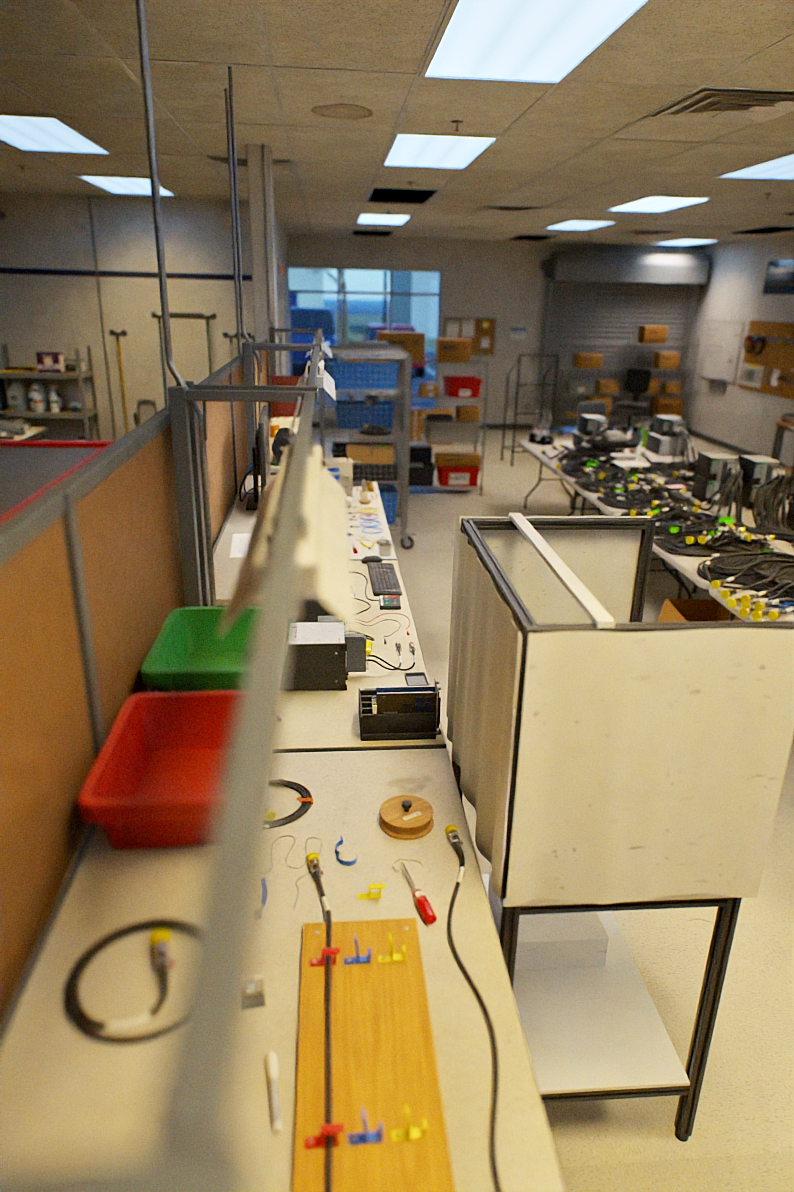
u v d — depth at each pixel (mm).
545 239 12298
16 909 1018
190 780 1419
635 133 4390
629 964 2489
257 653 531
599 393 13412
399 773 2270
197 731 1510
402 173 6007
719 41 2821
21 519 1049
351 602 889
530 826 1747
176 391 1899
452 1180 1217
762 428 11524
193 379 8664
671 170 5610
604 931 2467
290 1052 1433
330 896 1802
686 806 1770
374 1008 1502
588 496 6260
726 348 12514
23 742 1044
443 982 1584
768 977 2745
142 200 8010
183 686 1623
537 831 1761
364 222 10091
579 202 7569
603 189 6642
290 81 3472
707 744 1716
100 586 1400
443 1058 1428
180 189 7315
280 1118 1311
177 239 8162
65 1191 214
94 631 1362
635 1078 2129
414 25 2716
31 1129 834
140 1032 943
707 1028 2067
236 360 3524
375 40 2885
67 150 5342
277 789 2184
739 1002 2644
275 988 1562
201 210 8087
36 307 8274
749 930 2946
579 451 7467
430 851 1954
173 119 4292
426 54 3023
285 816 2060
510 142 4714
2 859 975
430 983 1581
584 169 5638
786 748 1717
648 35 2770
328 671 2701
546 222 9634
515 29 2707
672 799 1756
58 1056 912
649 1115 2273
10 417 7549
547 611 2538
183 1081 244
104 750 1312
